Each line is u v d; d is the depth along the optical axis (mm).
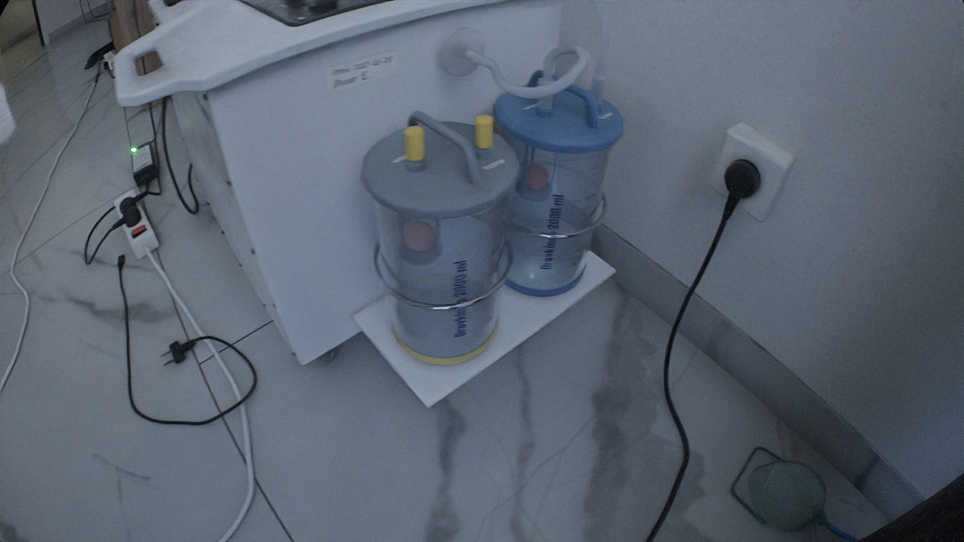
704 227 595
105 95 1313
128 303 694
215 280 740
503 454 576
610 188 698
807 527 488
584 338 698
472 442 586
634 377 655
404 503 527
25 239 794
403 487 541
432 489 542
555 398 632
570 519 521
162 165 972
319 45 338
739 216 543
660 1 479
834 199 426
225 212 537
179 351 626
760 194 466
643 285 726
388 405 614
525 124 454
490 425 603
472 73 480
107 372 599
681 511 523
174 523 467
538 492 544
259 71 327
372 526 505
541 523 517
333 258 504
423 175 391
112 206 871
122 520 450
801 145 433
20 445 474
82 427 527
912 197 342
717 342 653
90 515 440
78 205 877
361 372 645
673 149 578
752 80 444
